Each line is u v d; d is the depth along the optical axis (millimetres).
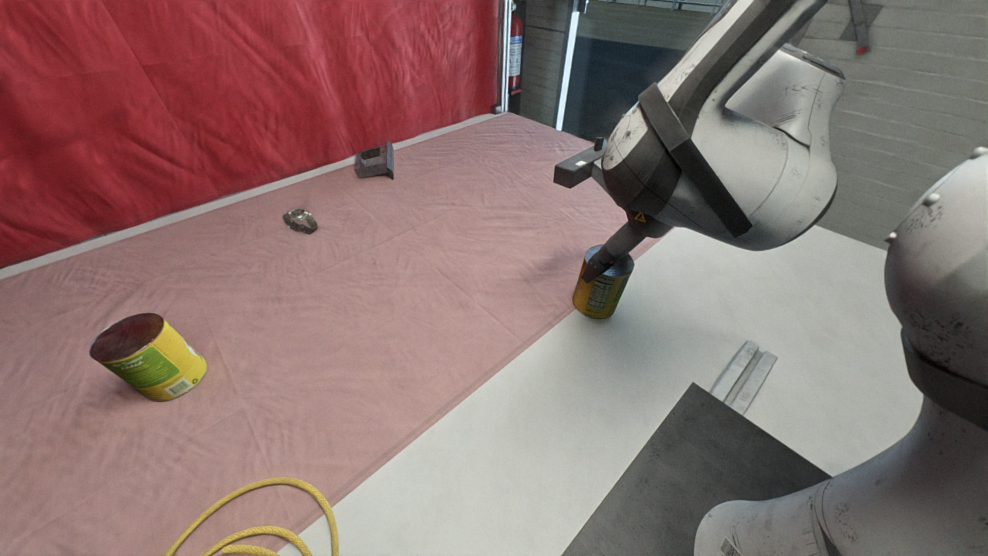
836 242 739
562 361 529
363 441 444
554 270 675
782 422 462
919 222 137
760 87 293
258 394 490
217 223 790
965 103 1104
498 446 440
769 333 567
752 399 443
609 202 852
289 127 893
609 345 550
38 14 567
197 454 433
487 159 1022
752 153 255
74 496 401
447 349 544
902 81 1178
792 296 626
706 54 232
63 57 605
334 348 546
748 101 302
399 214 815
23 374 514
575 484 409
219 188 862
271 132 870
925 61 1126
